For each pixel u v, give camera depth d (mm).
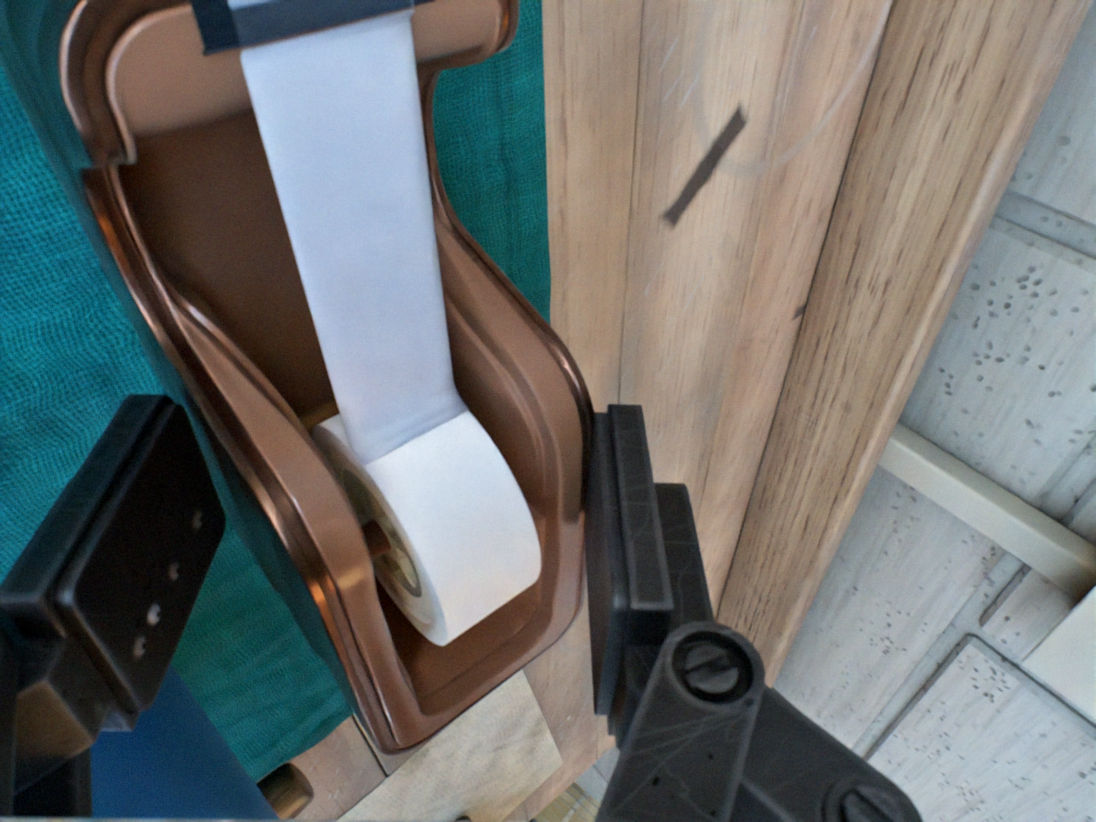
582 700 423
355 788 297
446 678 148
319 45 75
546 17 150
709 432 323
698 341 270
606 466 106
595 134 177
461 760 351
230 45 69
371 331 101
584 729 460
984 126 221
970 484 312
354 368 103
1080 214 239
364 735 279
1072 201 239
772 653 471
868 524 388
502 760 389
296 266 131
